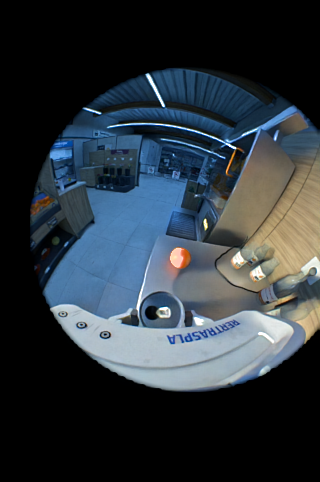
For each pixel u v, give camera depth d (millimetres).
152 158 5708
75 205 648
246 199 350
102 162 1967
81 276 524
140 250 1171
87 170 1607
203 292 235
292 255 235
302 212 209
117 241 1123
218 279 283
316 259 124
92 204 1488
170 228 637
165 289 214
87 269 626
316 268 111
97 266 729
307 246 174
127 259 993
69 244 615
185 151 6317
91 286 531
